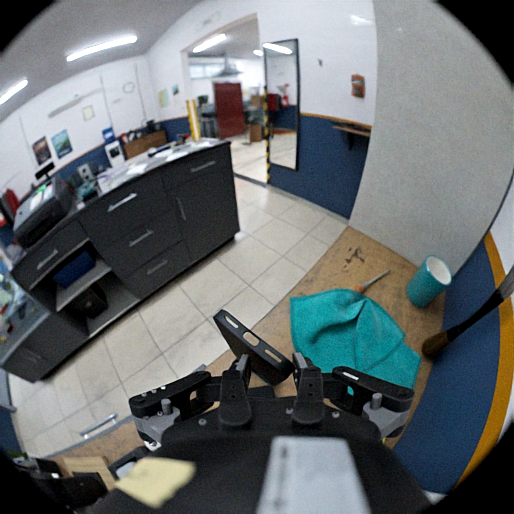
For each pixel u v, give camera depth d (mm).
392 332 242
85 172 918
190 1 646
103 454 108
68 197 753
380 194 348
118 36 910
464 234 202
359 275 348
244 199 2286
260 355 120
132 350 1044
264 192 2385
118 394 799
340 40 641
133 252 1014
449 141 150
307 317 288
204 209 1261
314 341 265
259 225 1894
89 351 993
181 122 2949
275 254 1599
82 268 912
